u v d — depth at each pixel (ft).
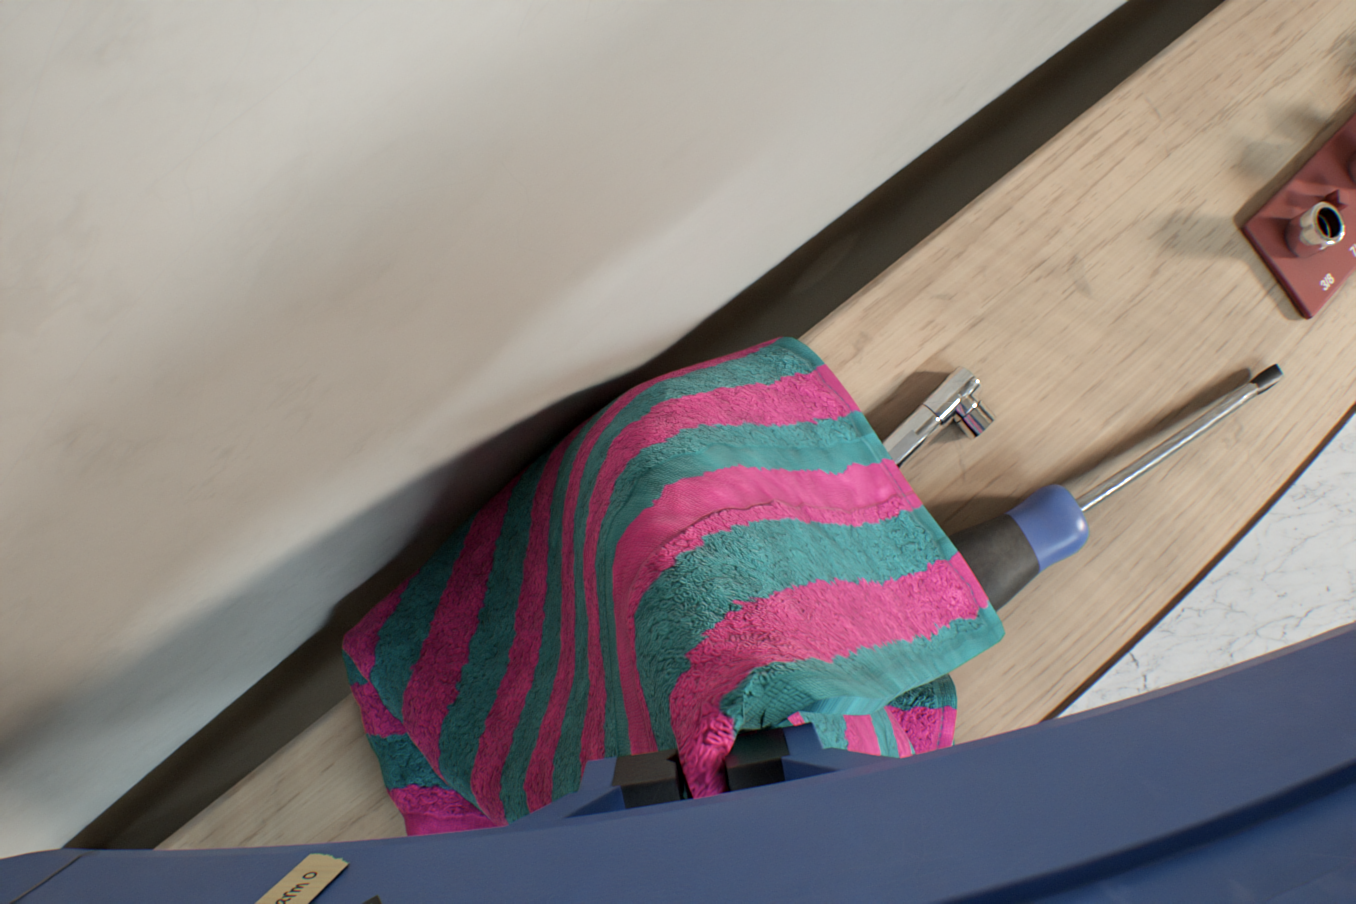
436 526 1.250
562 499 1.057
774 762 0.473
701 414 0.969
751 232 1.051
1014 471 1.184
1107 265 1.203
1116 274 1.202
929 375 1.197
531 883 0.308
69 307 0.335
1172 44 1.234
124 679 0.802
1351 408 1.176
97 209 0.303
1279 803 0.249
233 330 0.454
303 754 1.176
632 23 0.470
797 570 0.759
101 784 1.102
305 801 1.171
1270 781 0.257
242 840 1.167
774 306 1.620
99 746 0.933
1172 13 1.827
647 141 0.626
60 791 0.966
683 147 0.681
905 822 0.305
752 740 0.508
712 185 0.808
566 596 0.964
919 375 1.198
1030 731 0.356
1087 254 1.205
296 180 0.387
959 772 0.334
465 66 0.404
